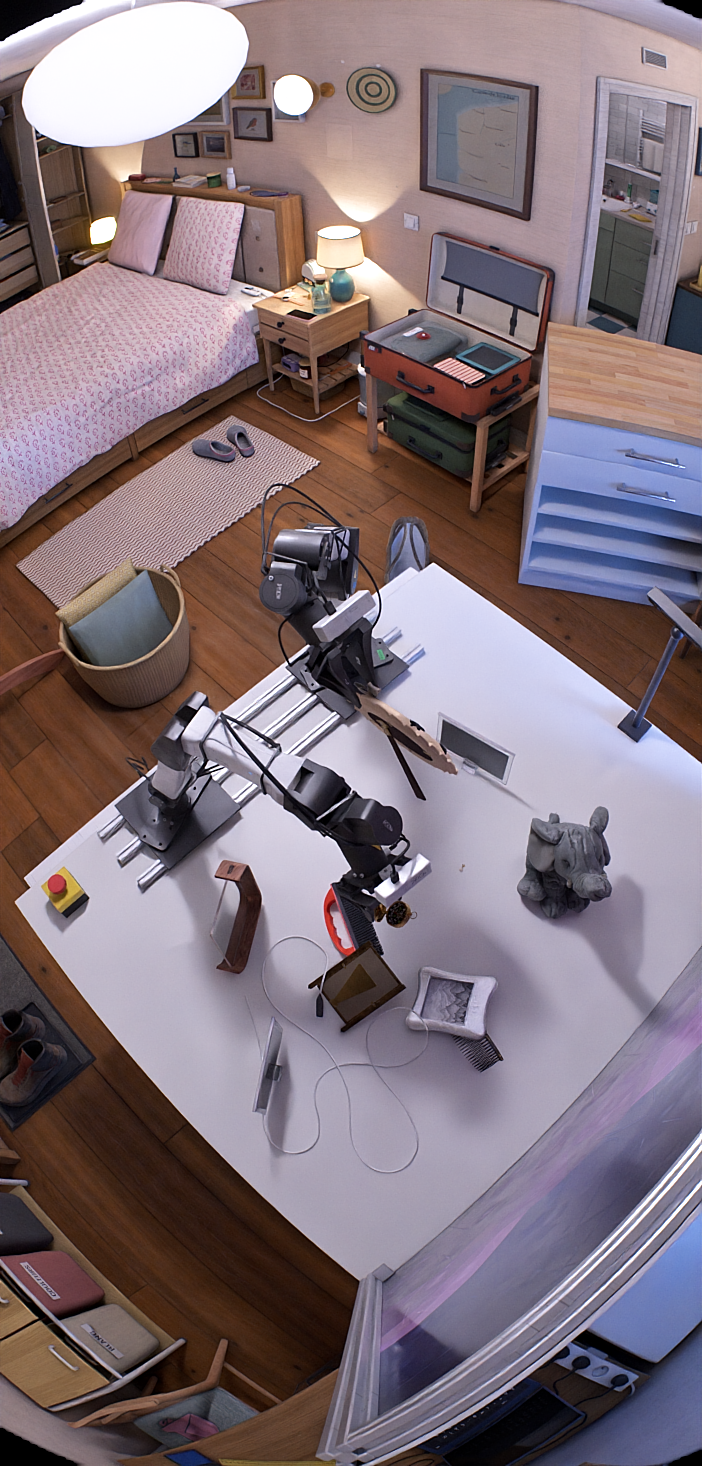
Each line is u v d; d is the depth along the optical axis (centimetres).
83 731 275.7
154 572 275.3
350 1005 135.8
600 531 284.3
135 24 52.5
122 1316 153.0
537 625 297.5
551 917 144.4
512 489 339.1
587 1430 91.0
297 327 330.1
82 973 140.6
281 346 377.9
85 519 335.0
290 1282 176.4
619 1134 75.3
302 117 261.0
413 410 319.3
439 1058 132.4
